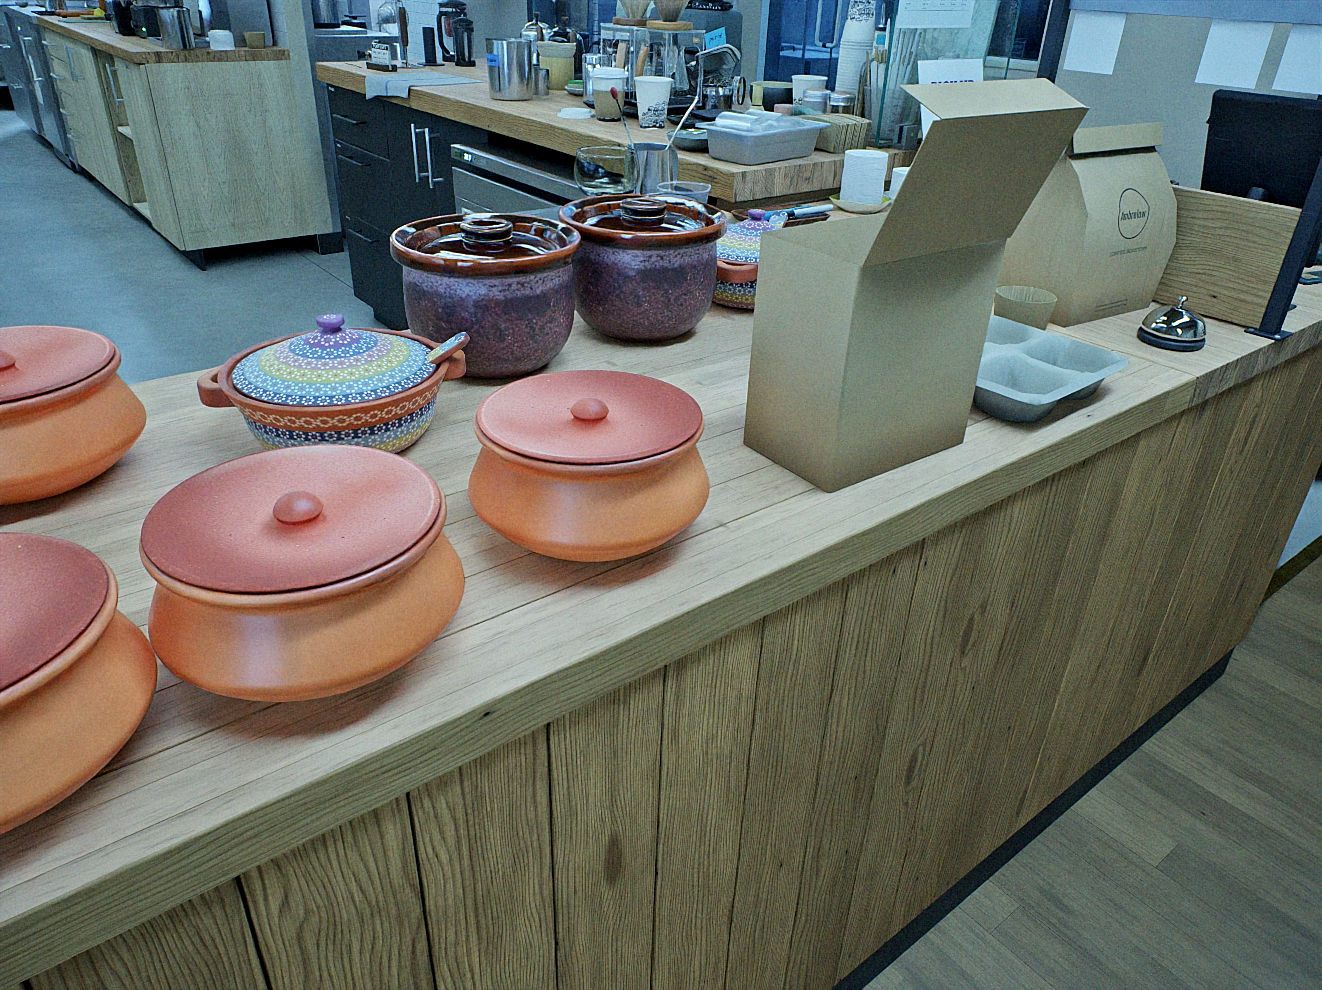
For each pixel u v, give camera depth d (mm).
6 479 739
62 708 480
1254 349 1260
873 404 848
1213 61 1285
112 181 4979
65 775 477
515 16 6253
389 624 568
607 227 1132
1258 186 1347
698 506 739
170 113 3915
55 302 3804
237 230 4265
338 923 609
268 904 565
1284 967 1417
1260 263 1296
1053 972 1396
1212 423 1280
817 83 2336
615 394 795
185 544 565
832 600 836
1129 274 1334
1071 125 778
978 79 2067
